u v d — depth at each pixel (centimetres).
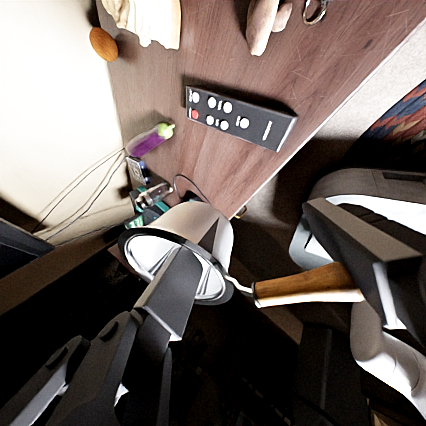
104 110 42.3
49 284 81.7
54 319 78.0
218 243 9.5
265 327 252.2
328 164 63.6
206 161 31.3
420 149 47.0
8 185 37.9
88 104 38.6
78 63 32.2
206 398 289.4
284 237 103.4
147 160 44.6
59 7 25.9
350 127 53.2
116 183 66.1
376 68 13.1
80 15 28.1
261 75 17.9
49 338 74.0
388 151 51.1
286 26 14.6
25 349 69.9
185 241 7.5
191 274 7.4
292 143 20.3
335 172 57.2
